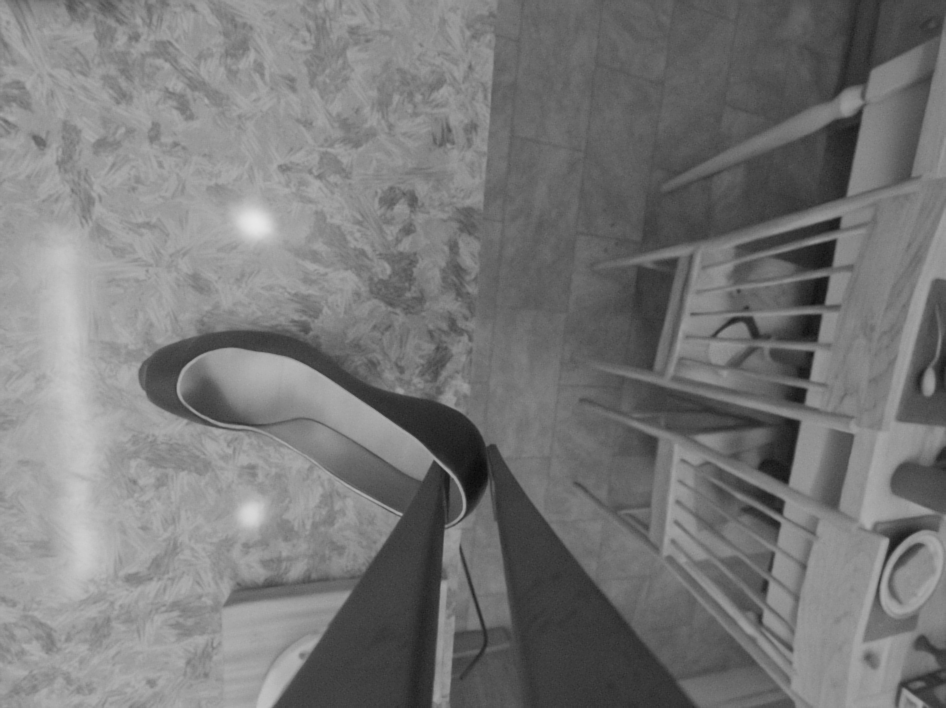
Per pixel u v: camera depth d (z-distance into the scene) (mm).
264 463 268
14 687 247
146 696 269
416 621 74
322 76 243
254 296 251
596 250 1303
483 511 1334
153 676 269
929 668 825
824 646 578
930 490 642
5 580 238
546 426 1351
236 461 263
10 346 222
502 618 1419
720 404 1545
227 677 266
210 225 239
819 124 841
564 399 1354
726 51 1323
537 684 60
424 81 259
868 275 518
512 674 1238
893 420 674
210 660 277
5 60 204
